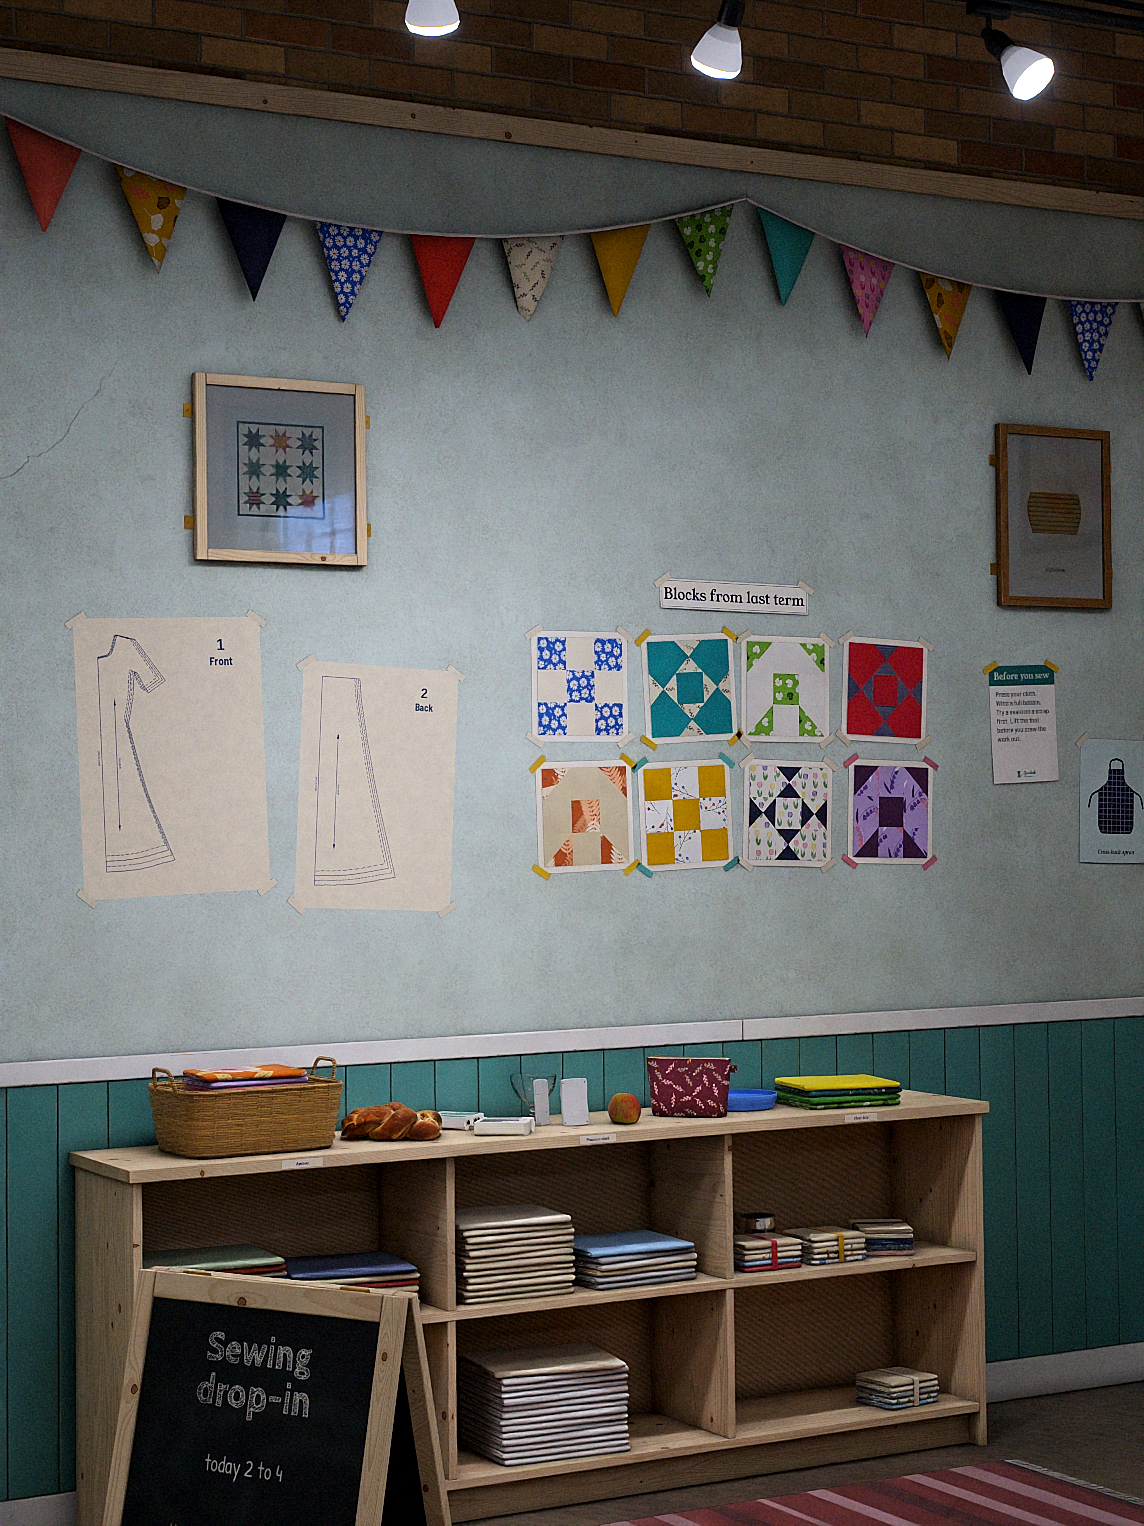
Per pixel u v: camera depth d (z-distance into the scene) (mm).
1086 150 7064
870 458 6706
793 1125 6107
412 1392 3974
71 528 5689
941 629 6803
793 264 6566
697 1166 6138
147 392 5779
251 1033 5865
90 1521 5558
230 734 5854
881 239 6736
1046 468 6963
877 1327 6634
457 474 6140
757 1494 5942
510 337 6214
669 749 6402
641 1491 5957
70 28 5712
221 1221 5798
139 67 5766
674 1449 5952
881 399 6726
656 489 6399
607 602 6327
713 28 5183
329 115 5982
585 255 6317
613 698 6325
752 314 6543
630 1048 6323
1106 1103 7021
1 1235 5576
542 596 6242
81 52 5723
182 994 5789
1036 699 6946
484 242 6186
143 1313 4160
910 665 6748
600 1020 6295
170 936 5779
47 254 5677
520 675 6209
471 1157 6096
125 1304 5385
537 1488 5830
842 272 6675
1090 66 7076
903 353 6762
